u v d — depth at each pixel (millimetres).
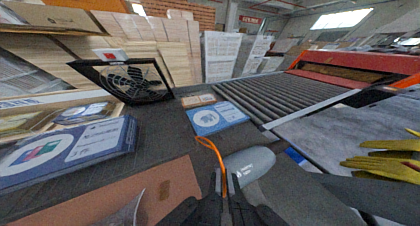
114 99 413
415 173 177
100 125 244
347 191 191
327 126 1154
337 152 876
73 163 168
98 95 372
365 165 226
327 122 1214
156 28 952
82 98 359
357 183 190
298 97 528
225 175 99
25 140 203
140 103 417
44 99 316
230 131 324
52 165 165
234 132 321
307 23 6258
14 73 486
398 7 3880
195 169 225
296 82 707
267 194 191
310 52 880
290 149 670
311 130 1094
